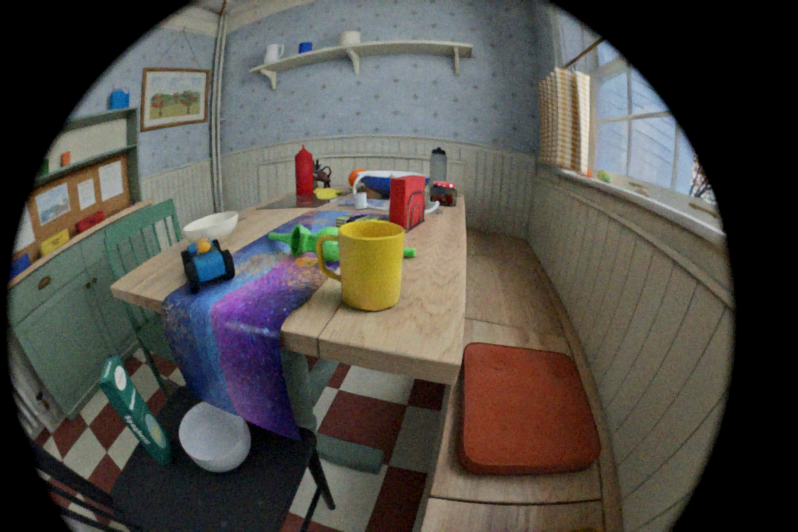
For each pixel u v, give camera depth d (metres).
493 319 0.899
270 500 0.419
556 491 0.393
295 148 1.806
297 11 1.047
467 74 1.187
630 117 0.421
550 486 0.406
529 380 0.596
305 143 1.765
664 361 0.315
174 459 0.449
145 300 0.429
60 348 0.749
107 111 0.672
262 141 1.824
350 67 1.347
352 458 0.913
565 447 0.431
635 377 0.419
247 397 0.420
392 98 1.439
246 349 0.359
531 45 0.865
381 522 0.761
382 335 0.331
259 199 2.120
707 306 0.192
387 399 1.226
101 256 0.982
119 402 0.321
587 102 0.529
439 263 0.507
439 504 0.418
